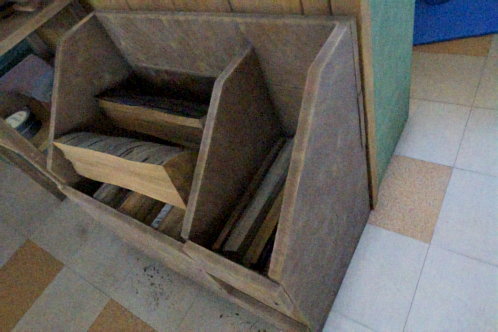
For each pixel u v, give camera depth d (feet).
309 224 1.734
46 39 3.550
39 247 3.755
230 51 2.132
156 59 2.629
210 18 2.000
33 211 4.150
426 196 2.864
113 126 2.926
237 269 1.712
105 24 2.610
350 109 1.848
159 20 2.247
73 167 2.668
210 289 2.777
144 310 2.949
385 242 2.724
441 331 2.262
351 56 1.677
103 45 2.688
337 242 2.250
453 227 2.648
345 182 2.085
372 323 2.403
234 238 1.998
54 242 3.737
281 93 2.197
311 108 1.450
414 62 3.880
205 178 1.908
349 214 2.338
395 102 2.788
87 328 2.996
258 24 1.851
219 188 2.040
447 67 3.691
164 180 1.929
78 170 2.640
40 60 3.355
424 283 2.465
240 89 1.986
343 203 2.155
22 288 3.471
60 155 2.607
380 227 2.814
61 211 4.010
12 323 3.247
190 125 2.082
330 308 2.507
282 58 1.956
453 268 2.472
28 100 3.190
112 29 2.615
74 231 3.754
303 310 1.981
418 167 3.051
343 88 1.688
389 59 2.332
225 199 2.118
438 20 4.149
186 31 2.196
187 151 1.931
